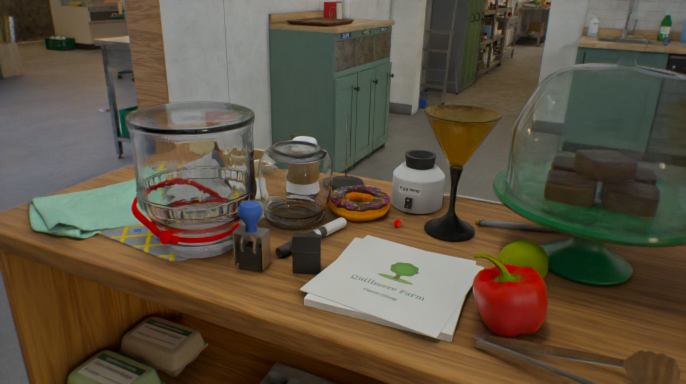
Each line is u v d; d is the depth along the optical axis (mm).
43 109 5279
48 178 3498
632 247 805
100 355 1033
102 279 722
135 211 732
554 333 599
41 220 806
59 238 781
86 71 7441
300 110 3468
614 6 4386
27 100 5635
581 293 679
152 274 694
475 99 6346
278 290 666
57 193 942
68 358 1004
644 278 719
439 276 688
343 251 768
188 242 717
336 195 884
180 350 1058
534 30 13631
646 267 748
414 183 876
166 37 2589
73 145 4191
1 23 9787
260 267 703
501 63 9155
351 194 912
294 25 3290
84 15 9262
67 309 981
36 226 794
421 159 877
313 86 3368
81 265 733
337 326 600
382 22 3792
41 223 799
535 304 561
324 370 1113
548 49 4714
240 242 715
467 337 587
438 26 6477
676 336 600
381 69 3950
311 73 3343
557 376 515
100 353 1039
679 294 683
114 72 7428
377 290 653
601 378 531
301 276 699
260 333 623
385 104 4188
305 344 597
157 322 1137
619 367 548
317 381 1050
